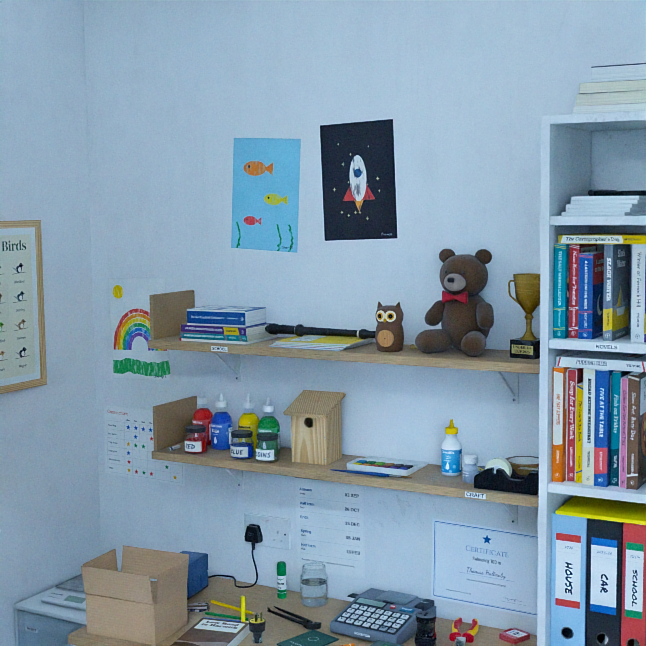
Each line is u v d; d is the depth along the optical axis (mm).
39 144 3144
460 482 2673
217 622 2793
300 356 2793
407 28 2785
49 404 3221
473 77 2714
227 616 2890
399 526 2930
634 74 2260
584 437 2368
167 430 3093
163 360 3255
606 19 2546
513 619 2798
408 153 2817
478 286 2647
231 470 3175
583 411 2364
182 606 2824
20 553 3144
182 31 3114
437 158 2780
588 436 2364
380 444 2935
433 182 2791
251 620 2727
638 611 2343
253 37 3004
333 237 2943
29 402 3152
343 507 3007
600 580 2377
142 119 3210
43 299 3162
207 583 3114
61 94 3212
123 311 3310
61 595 3101
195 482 3242
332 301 2964
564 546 2409
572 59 2592
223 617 2895
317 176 2950
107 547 3430
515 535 2773
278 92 2983
